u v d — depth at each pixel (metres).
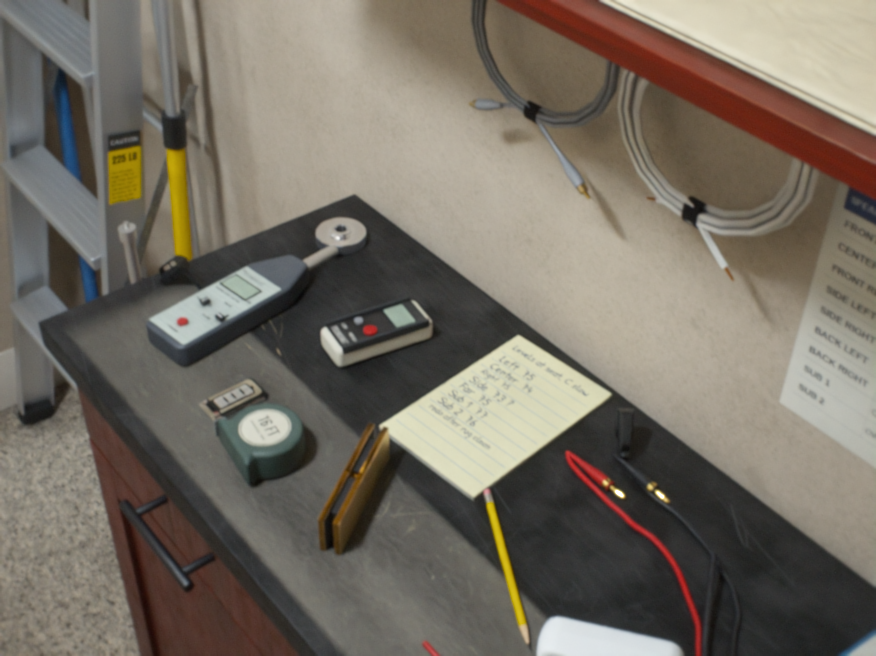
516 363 1.229
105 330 1.265
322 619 0.983
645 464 1.127
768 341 1.033
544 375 1.215
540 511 1.079
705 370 1.114
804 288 0.977
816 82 0.631
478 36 1.118
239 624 1.195
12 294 2.172
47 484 2.235
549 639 0.904
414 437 1.142
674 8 0.699
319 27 1.428
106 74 1.631
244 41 1.597
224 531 1.054
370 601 0.998
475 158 1.276
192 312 1.246
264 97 1.614
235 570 1.045
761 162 0.961
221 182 1.842
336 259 1.372
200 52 1.719
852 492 1.024
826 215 0.929
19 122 1.994
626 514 1.078
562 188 1.178
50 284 2.326
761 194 0.974
